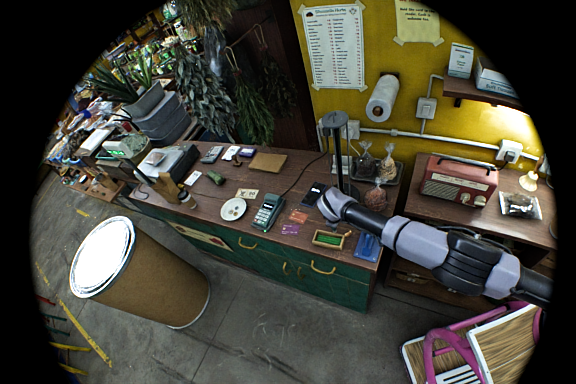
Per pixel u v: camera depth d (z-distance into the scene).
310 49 0.832
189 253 2.357
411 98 0.837
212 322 1.921
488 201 0.820
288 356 1.646
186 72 0.784
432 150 0.986
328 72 0.887
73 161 2.309
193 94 0.835
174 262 1.706
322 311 1.745
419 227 0.476
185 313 1.831
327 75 0.900
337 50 0.797
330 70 0.876
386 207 0.991
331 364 1.551
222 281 2.094
